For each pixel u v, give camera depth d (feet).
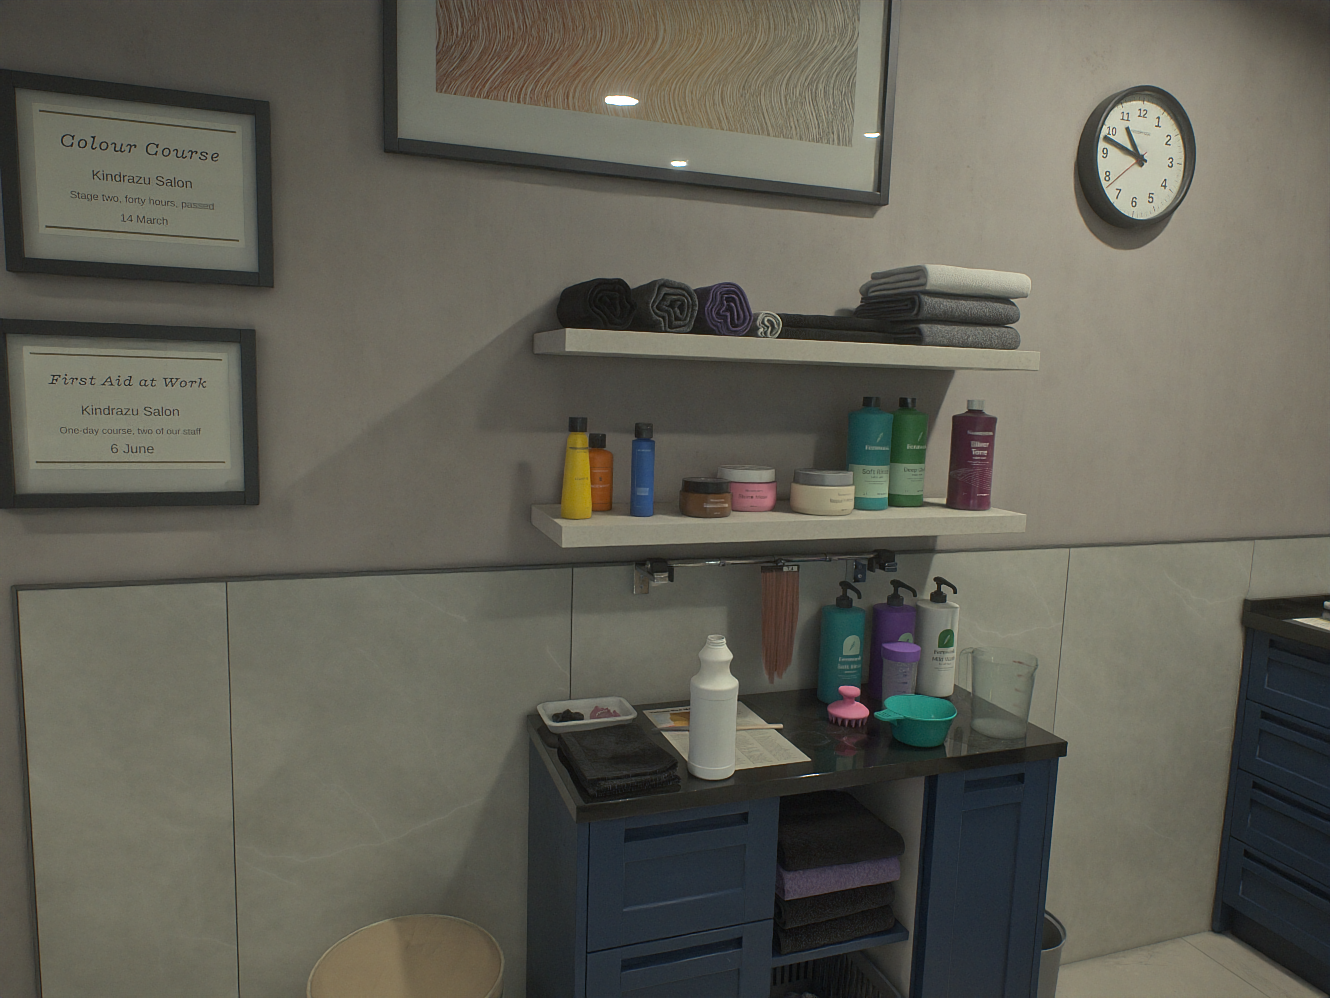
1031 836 5.594
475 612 5.510
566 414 5.569
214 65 4.705
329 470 5.155
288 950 5.404
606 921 4.694
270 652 5.147
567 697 5.781
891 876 5.417
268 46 4.775
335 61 4.890
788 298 5.961
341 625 5.257
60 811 4.897
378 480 5.251
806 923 5.239
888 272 5.743
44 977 4.979
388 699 5.404
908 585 6.042
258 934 5.333
